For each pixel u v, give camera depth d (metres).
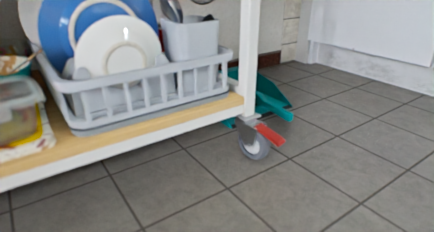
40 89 0.613
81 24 0.477
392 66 1.022
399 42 0.928
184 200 0.524
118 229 0.466
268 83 0.925
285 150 0.666
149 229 0.466
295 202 0.520
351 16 1.032
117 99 0.489
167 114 0.507
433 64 0.869
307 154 0.652
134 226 0.472
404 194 0.538
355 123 0.781
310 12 1.175
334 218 0.487
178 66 0.477
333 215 0.493
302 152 0.659
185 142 0.696
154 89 0.521
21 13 0.571
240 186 0.557
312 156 0.645
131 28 0.458
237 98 0.572
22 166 0.390
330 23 1.105
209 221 0.481
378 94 0.958
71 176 0.583
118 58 0.460
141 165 0.616
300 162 0.626
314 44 1.223
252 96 0.588
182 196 0.533
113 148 0.459
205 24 0.507
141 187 0.555
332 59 1.206
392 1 0.914
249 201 0.522
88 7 0.475
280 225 0.474
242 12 0.522
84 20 0.478
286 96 0.942
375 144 0.689
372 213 0.497
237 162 0.625
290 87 1.012
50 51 0.477
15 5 0.678
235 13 1.034
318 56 1.257
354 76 1.114
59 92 0.418
